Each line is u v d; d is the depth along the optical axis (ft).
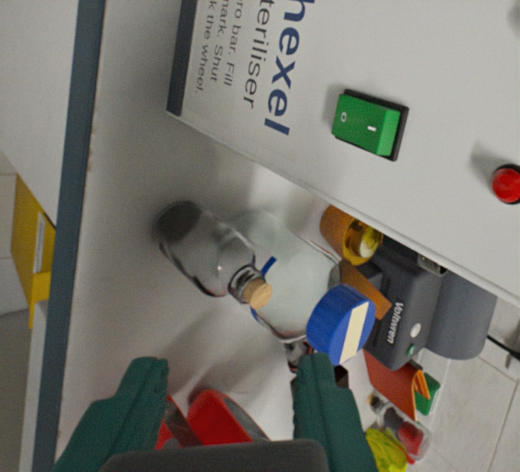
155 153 0.886
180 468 0.185
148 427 0.354
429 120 0.457
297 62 0.591
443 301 1.667
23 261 2.858
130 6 0.772
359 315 0.886
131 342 0.969
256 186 1.121
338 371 1.522
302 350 1.361
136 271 0.929
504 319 2.153
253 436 1.037
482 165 0.418
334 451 0.338
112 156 0.822
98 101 0.776
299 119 0.588
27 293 2.756
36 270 2.583
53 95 1.169
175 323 1.048
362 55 0.517
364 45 0.515
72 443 0.321
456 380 2.321
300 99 0.587
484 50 0.418
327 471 0.197
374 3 0.506
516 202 0.388
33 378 1.281
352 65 0.528
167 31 0.834
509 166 0.392
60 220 0.865
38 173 1.258
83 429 0.335
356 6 0.524
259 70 0.646
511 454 2.126
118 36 0.771
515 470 2.113
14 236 3.085
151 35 0.813
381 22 0.499
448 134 0.442
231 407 1.111
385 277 1.562
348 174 0.531
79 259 0.830
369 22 0.511
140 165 0.869
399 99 0.482
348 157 0.531
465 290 1.629
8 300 3.291
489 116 0.414
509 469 2.132
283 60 0.610
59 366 0.864
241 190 1.087
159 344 1.029
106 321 0.909
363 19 0.517
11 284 3.276
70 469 0.296
